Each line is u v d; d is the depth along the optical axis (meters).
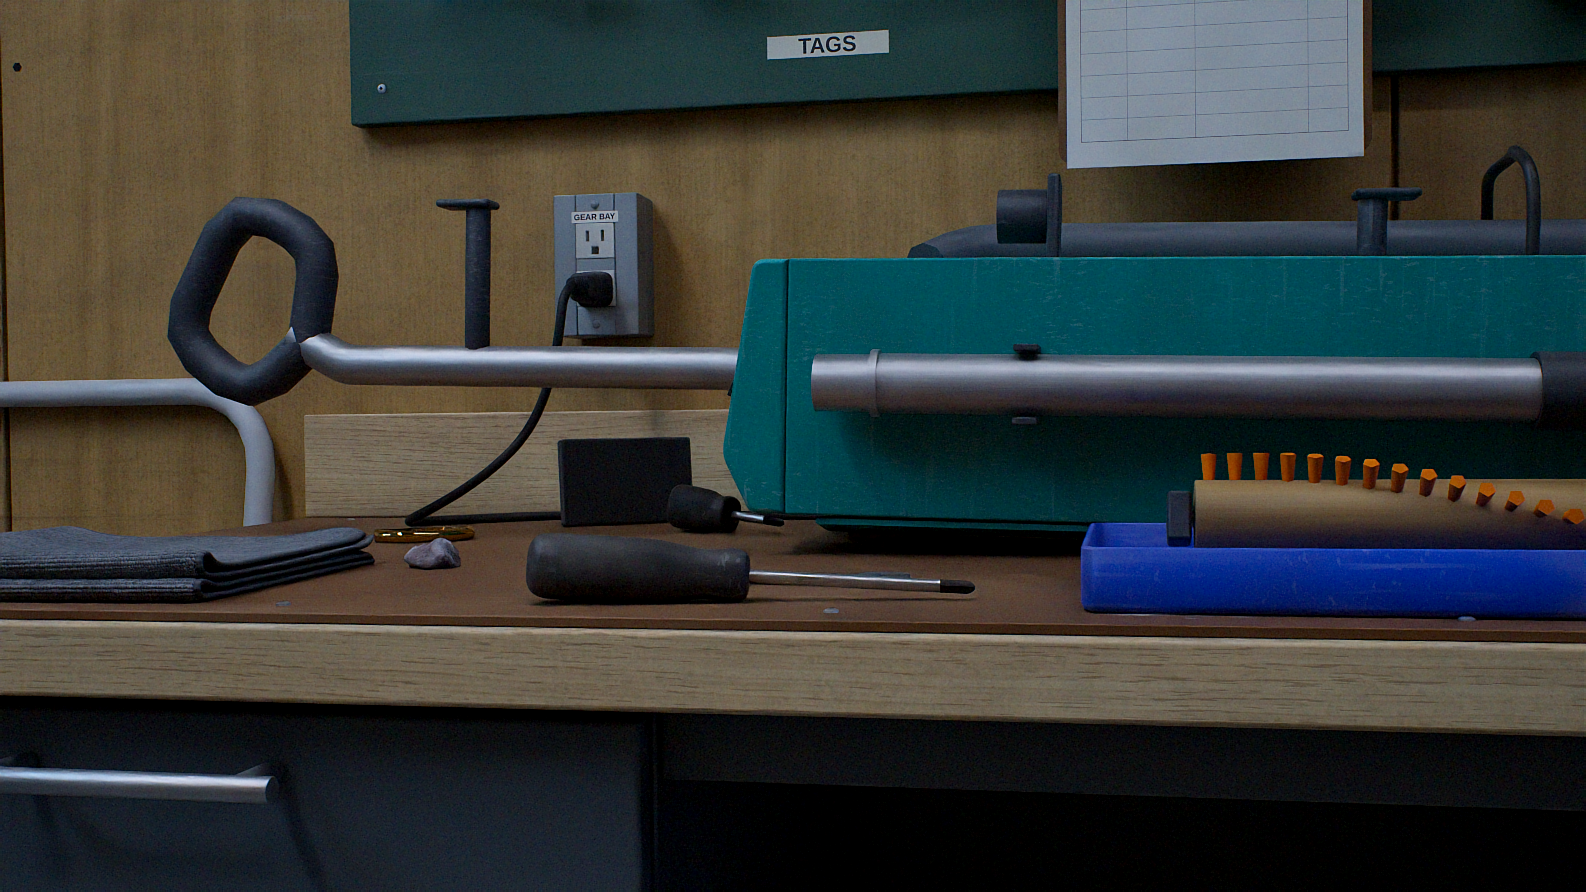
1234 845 1.212
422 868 0.710
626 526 1.217
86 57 1.430
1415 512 0.718
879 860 1.267
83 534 0.937
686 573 0.706
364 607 0.712
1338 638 0.610
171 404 1.406
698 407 1.326
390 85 1.352
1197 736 0.666
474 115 1.338
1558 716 0.591
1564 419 0.818
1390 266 0.868
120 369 1.431
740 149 1.314
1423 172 1.209
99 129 1.430
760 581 0.715
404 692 0.682
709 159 1.319
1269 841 1.207
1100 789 0.674
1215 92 1.183
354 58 1.358
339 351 1.120
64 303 1.441
